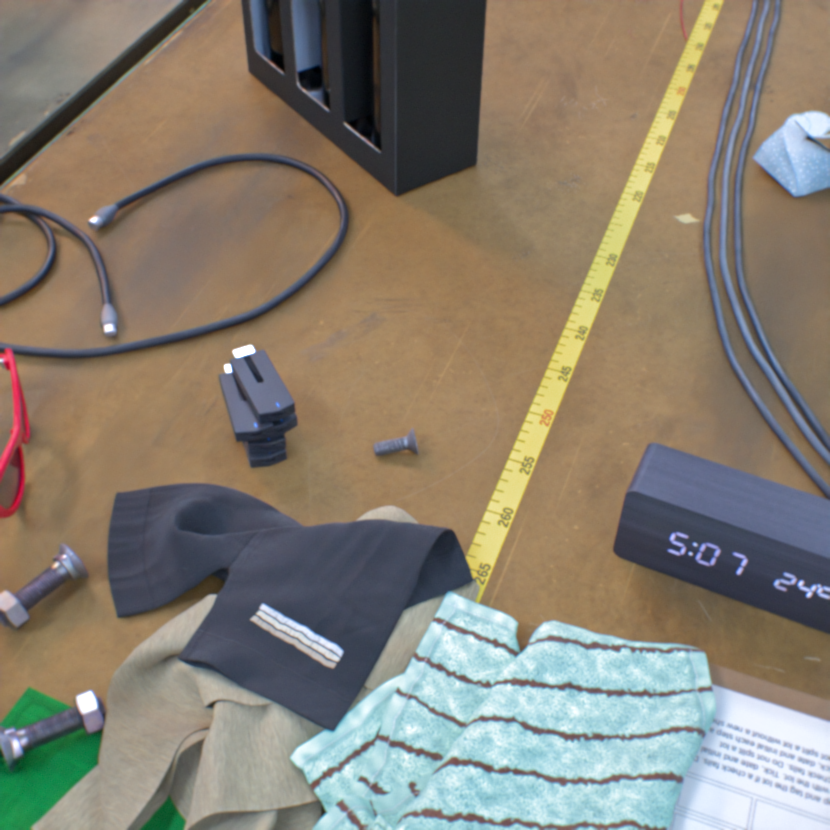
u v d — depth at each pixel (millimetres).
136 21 1234
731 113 1115
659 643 685
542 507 758
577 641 656
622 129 1092
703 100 1132
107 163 1040
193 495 737
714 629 692
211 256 945
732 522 664
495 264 942
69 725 622
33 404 820
